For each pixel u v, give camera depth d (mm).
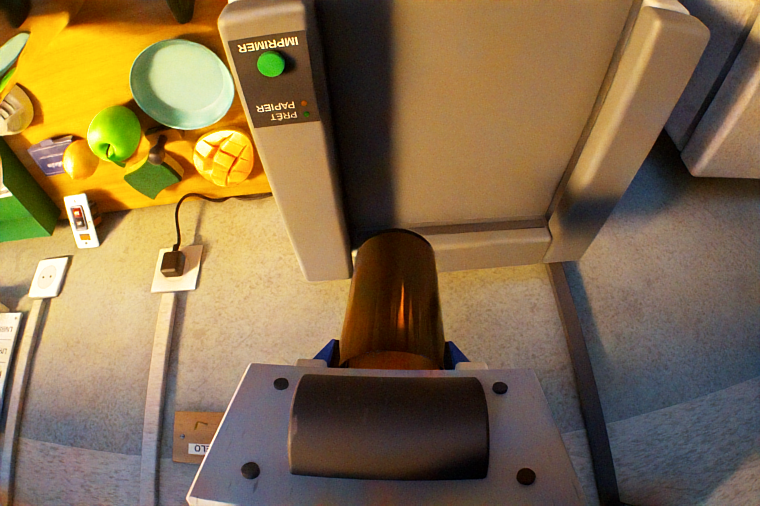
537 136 363
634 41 253
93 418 481
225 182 615
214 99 508
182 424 470
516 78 306
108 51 413
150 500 416
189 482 445
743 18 385
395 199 429
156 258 629
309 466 112
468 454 112
